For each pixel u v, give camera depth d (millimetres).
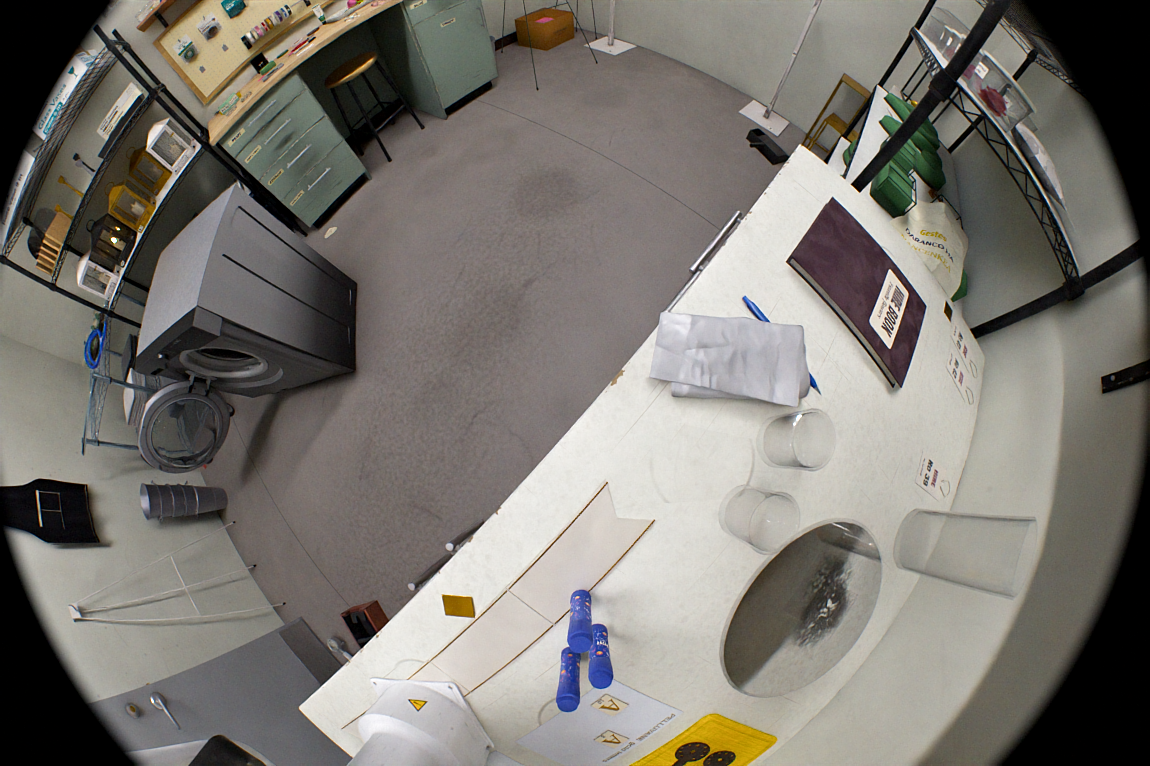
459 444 1203
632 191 1416
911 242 431
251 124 700
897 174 403
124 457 629
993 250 314
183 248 547
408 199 1473
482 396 1239
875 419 297
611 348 1258
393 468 1190
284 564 1092
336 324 1171
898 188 393
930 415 290
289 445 1223
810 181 374
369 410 1244
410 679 252
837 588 251
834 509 279
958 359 303
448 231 1408
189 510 859
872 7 460
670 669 252
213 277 540
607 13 1615
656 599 273
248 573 1059
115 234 393
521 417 1216
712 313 333
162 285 526
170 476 931
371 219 1462
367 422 1234
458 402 1237
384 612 1052
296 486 1180
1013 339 227
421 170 1517
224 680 381
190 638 436
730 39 1303
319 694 236
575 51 1763
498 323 1298
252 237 690
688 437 307
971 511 211
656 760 211
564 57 1742
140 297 810
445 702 232
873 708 141
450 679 254
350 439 1220
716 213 1379
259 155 857
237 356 952
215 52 419
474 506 1151
